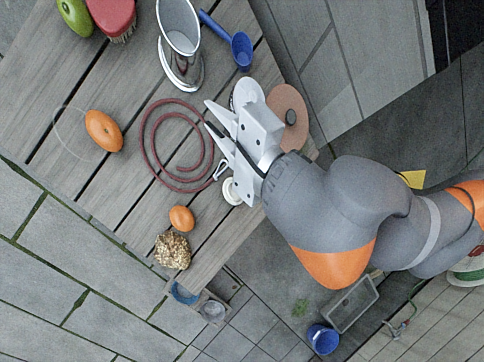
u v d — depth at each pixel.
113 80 0.491
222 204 0.684
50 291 1.088
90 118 0.478
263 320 1.632
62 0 0.394
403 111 1.274
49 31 0.434
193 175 0.624
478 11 0.322
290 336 1.805
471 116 1.441
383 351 1.502
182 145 0.585
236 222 0.724
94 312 1.205
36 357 1.209
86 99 0.491
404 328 1.442
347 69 0.515
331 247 0.299
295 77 0.635
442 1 0.339
